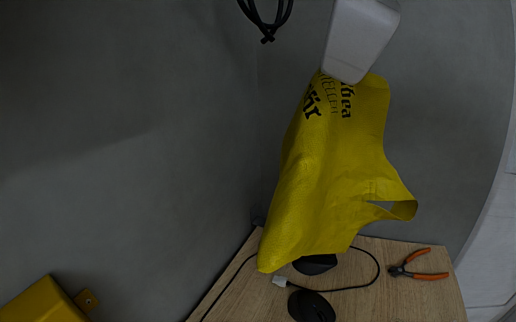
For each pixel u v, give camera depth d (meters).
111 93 0.174
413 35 0.301
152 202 0.245
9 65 0.073
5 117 0.080
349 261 0.408
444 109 0.324
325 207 0.270
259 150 0.552
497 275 0.446
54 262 0.122
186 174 0.303
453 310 0.220
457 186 0.355
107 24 0.147
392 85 0.361
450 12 0.239
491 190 0.309
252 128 0.495
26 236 0.099
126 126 0.198
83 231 0.157
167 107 0.250
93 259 0.165
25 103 0.095
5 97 0.077
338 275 0.376
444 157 0.354
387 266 0.373
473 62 0.254
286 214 0.194
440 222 0.399
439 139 0.349
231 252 0.470
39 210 0.114
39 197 0.115
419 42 0.301
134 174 0.216
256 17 0.290
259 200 0.598
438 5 0.246
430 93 0.328
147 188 0.236
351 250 0.438
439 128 0.342
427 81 0.323
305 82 0.440
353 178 0.299
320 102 0.232
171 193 0.277
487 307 0.481
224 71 0.355
